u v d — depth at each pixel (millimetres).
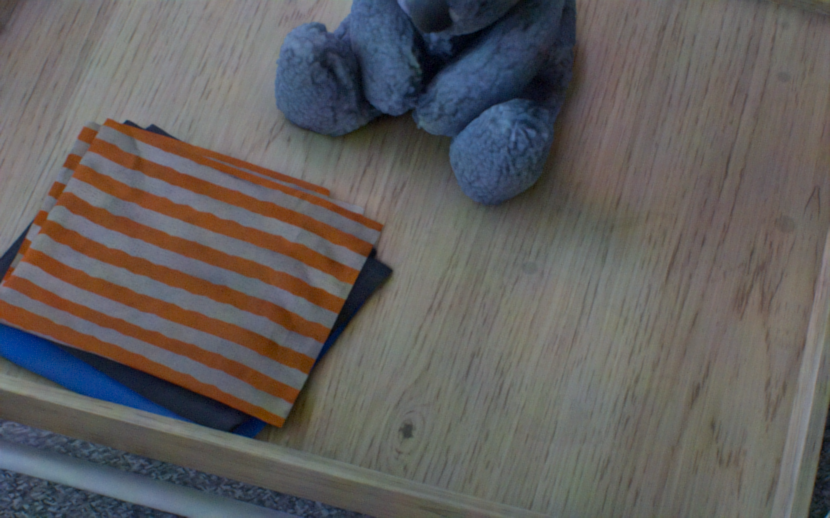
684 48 1230
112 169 1131
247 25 1218
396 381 1078
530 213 1149
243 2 1229
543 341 1099
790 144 1192
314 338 1084
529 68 1137
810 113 1207
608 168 1172
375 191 1151
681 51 1229
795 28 1246
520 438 1063
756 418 1079
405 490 1007
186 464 1044
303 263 1106
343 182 1154
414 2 1067
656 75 1216
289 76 1135
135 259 1098
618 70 1217
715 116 1200
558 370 1089
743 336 1110
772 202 1165
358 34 1153
